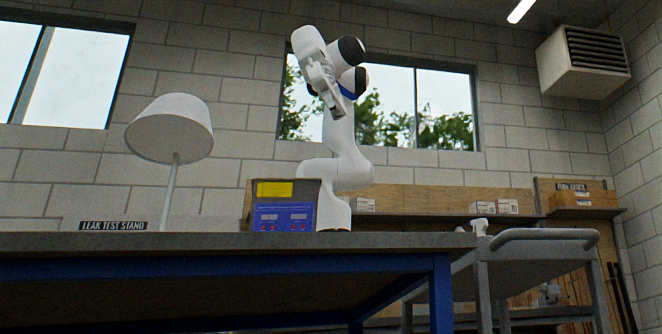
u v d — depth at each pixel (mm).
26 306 1562
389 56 5099
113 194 3704
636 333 4497
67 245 1190
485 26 5671
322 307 2055
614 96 5526
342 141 2116
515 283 2104
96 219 3573
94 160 3757
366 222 4220
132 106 4014
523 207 4803
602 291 1857
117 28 4332
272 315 2053
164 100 1508
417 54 5185
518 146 5115
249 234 1335
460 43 5442
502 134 5113
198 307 1821
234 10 4691
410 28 5298
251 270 1351
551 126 5372
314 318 2101
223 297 1736
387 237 1457
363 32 5077
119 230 3592
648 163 4961
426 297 2149
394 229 4283
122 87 4052
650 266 4748
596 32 5096
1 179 3511
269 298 1822
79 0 4238
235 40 4562
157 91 4131
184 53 4349
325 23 4968
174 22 4439
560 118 5463
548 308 3749
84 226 3531
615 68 4949
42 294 1472
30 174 3581
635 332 4502
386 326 3335
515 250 1791
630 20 5492
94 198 3652
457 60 5326
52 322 1774
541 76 5139
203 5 4605
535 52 5305
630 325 4635
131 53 4194
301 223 1574
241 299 1789
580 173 5233
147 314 1827
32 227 3452
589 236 1815
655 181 4851
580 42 4971
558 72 4896
